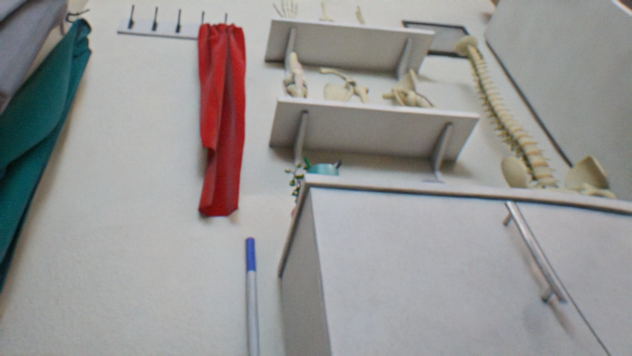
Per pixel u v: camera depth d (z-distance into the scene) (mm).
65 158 1460
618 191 1451
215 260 1251
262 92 1784
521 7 1950
